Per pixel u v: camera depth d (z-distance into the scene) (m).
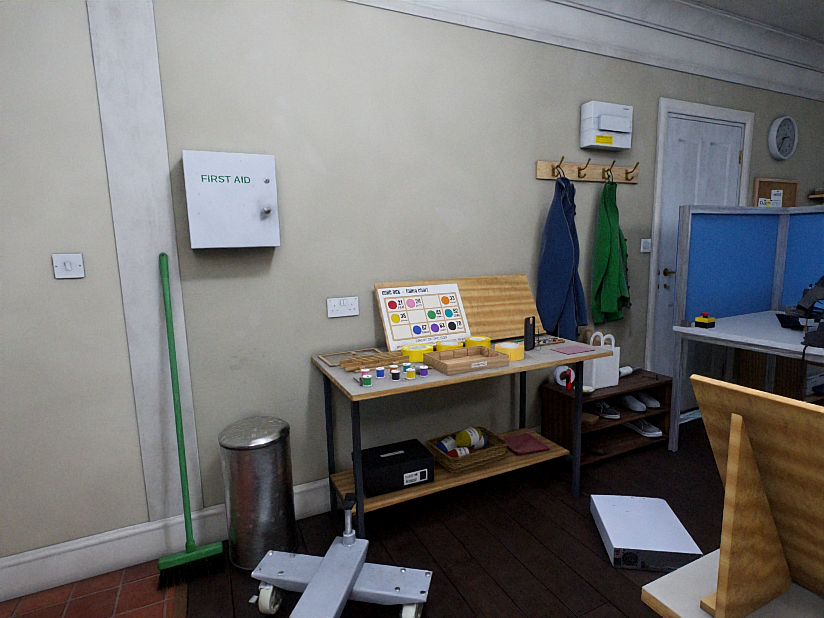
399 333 2.016
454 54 2.140
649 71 2.691
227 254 1.824
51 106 1.532
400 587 1.452
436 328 2.096
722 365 3.383
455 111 2.179
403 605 1.431
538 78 2.360
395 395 2.231
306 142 1.901
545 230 2.426
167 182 1.699
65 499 1.690
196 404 1.844
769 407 0.499
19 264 1.547
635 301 2.887
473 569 1.732
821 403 3.337
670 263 2.988
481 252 2.342
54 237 1.579
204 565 1.747
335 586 1.397
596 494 2.221
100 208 1.625
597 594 1.595
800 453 0.500
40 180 1.543
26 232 1.545
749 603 0.579
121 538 1.772
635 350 2.944
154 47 1.629
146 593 1.652
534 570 1.719
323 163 1.942
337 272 2.028
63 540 1.703
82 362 1.659
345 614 1.536
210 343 1.838
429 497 2.231
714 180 3.096
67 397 1.653
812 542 0.559
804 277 2.801
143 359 1.737
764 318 2.667
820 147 3.581
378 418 2.206
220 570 1.724
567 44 2.401
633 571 1.700
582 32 2.444
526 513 2.079
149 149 1.661
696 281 2.569
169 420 1.803
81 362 1.658
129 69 1.606
